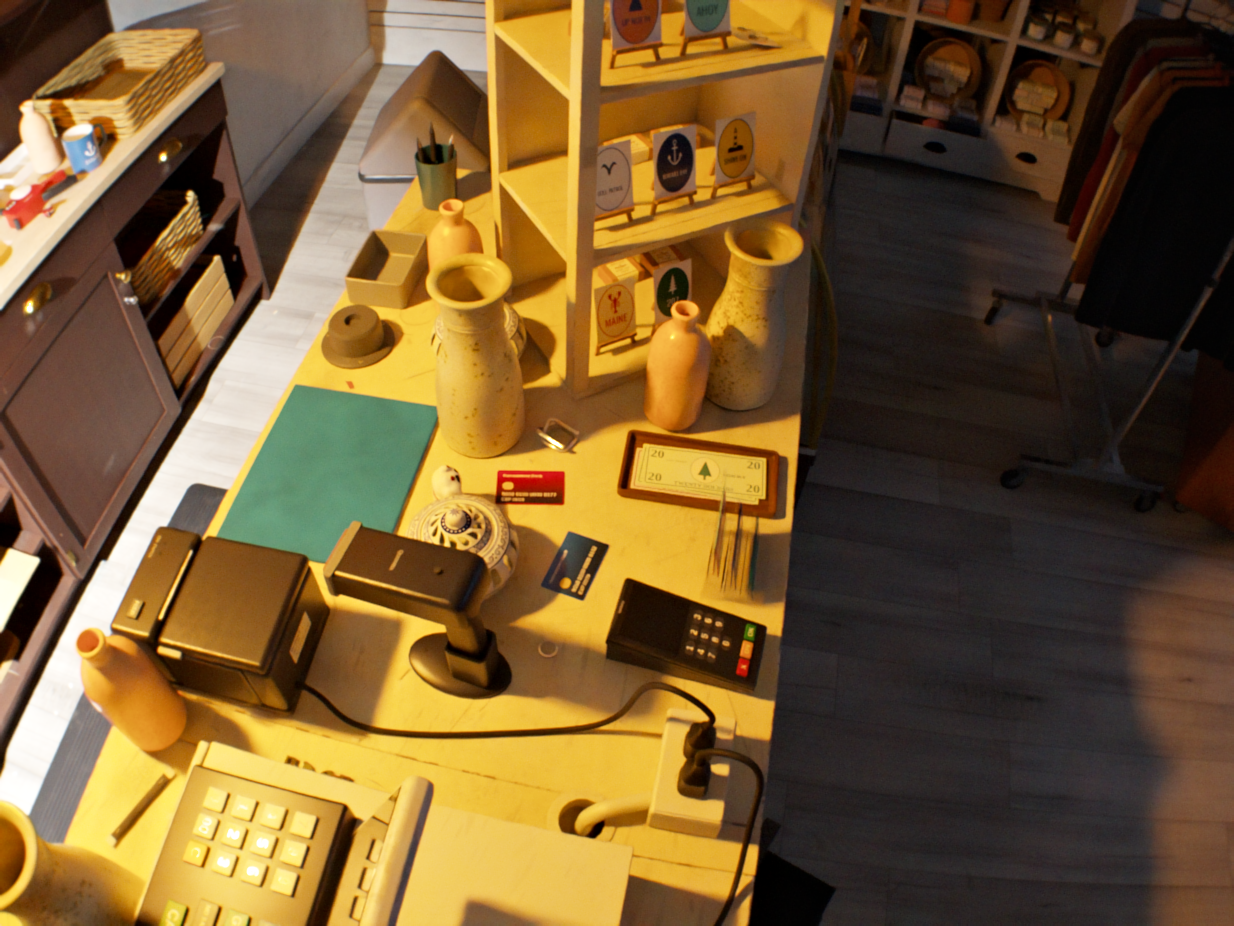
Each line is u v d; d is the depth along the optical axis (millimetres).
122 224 1989
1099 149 2207
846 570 2361
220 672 832
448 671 940
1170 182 1783
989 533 2466
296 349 2772
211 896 653
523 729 908
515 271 1320
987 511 2517
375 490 1091
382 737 896
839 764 2008
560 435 1176
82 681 752
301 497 1076
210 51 2718
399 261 1384
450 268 1003
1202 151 1708
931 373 2874
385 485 1097
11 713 1871
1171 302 2040
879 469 2595
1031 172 3560
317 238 3147
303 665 910
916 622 2267
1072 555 2430
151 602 837
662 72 923
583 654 976
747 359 1148
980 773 1999
